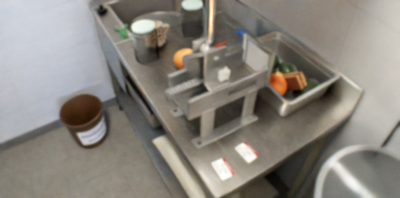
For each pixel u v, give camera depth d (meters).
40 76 1.644
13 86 1.574
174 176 1.471
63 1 1.445
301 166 1.292
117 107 2.110
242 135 0.830
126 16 1.580
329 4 0.843
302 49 0.983
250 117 0.870
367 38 0.761
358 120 0.899
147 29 0.972
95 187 1.627
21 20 1.371
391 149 0.799
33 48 1.510
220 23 1.298
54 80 1.718
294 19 1.012
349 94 0.872
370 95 0.820
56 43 1.575
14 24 1.361
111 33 1.247
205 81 0.714
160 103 0.928
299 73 0.873
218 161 0.766
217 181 0.722
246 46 0.842
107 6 1.457
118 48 1.159
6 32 1.359
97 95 1.984
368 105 0.840
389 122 0.781
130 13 1.582
